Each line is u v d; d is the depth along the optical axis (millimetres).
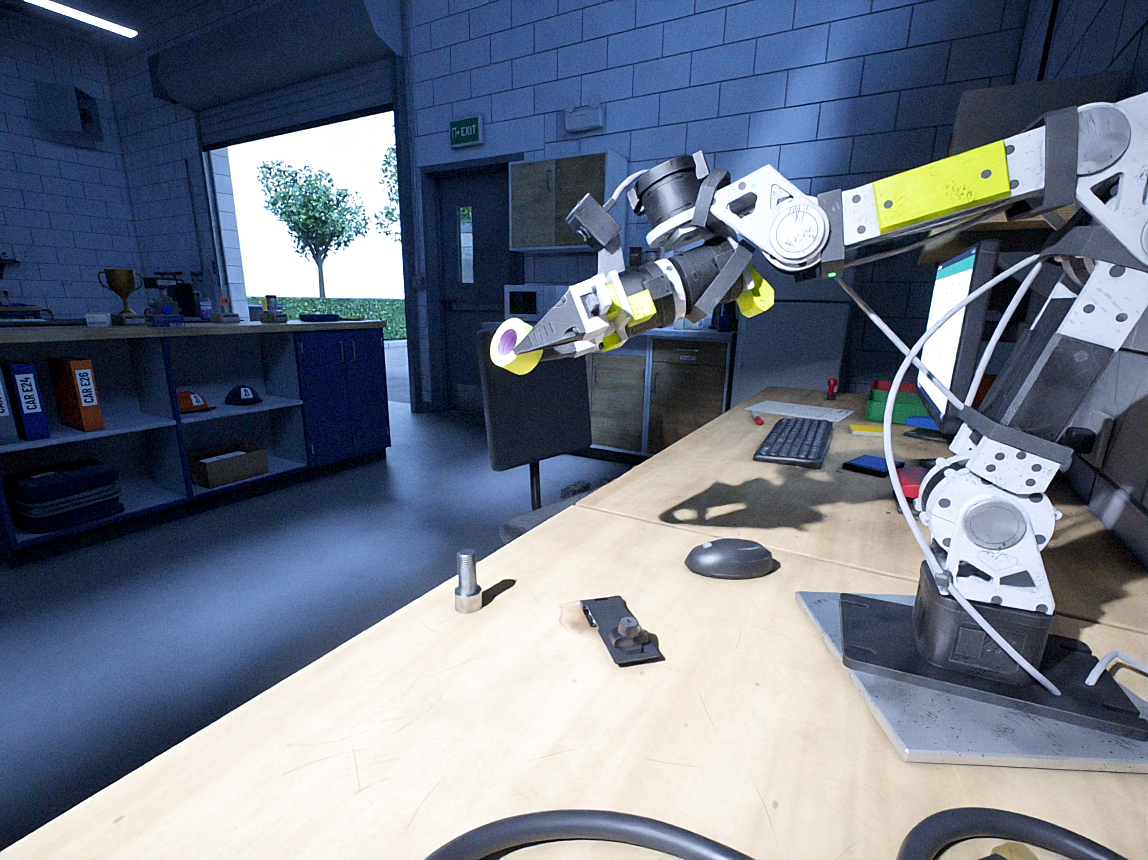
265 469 3040
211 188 6286
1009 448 426
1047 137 373
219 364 3022
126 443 2701
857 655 494
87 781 1238
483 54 4212
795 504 924
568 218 499
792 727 437
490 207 4654
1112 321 391
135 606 1933
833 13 3067
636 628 512
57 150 6592
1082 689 454
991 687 455
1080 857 329
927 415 1522
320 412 3214
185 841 338
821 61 3142
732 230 497
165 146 6607
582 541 768
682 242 532
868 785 385
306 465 3205
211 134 5989
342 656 514
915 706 446
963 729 423
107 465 2454
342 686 475
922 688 467
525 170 3890
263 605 1952
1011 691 451
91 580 2102
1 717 1419
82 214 6874
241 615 1889
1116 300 387
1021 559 440
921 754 402
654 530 809
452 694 467
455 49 4326
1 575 2128
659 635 555
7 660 1639
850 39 3053
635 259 3806
